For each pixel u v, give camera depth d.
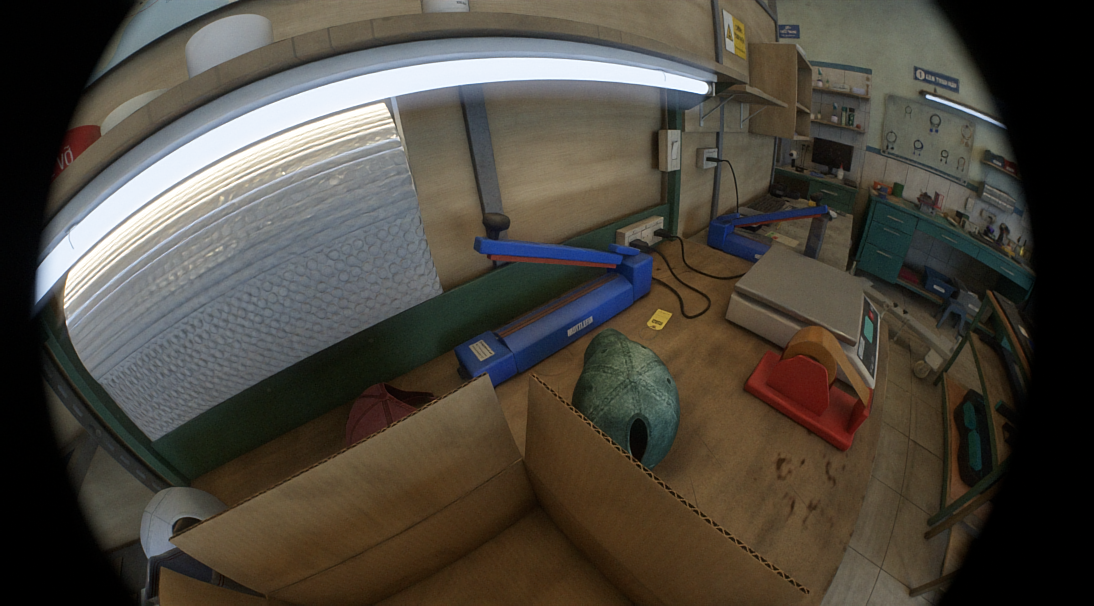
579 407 0.370
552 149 0.595
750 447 0.334
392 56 0.191
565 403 0.178
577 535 0.228
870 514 0.574
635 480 0.137
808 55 1.634
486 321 0.631
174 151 0.122
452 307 0.569
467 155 0.500
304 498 0.136
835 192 1.756
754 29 0.866
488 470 0.228
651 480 0.128
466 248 0.579
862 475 0.229
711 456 0.341
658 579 0.132
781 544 0.213
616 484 0.151
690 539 0.111
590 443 0.163
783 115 0.936
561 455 0.193
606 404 0.338
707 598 0.101
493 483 0.239
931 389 0.819
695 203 1.031
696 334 0.548
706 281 0.699
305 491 0.136
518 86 0.490
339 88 0.186
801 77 1.024
